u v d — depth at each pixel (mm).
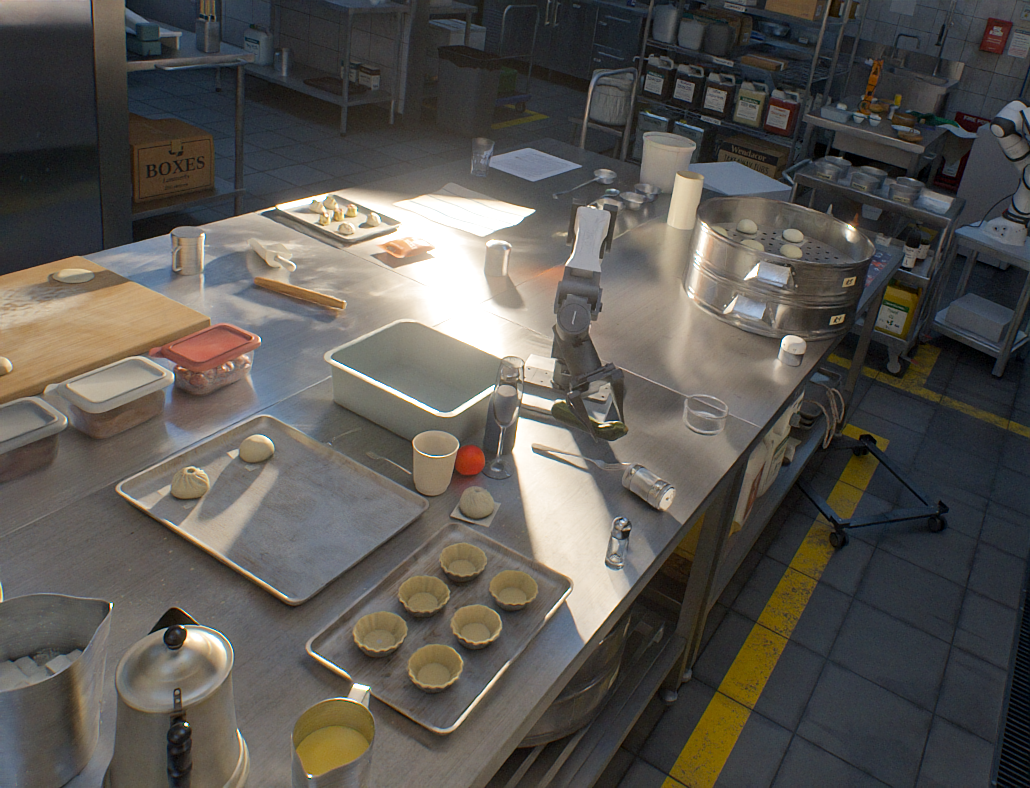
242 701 1162
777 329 2445
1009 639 2730
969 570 3005
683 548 2338
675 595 2329
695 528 2426
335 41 6723
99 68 3378
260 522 1462
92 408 1536
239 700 1163
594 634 1377
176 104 6177
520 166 3511
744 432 1991
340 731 1076
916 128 5788
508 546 1519
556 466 1751
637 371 2160
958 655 2629
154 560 1353
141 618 1253
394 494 1579
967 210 6076
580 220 1722
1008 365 4620
